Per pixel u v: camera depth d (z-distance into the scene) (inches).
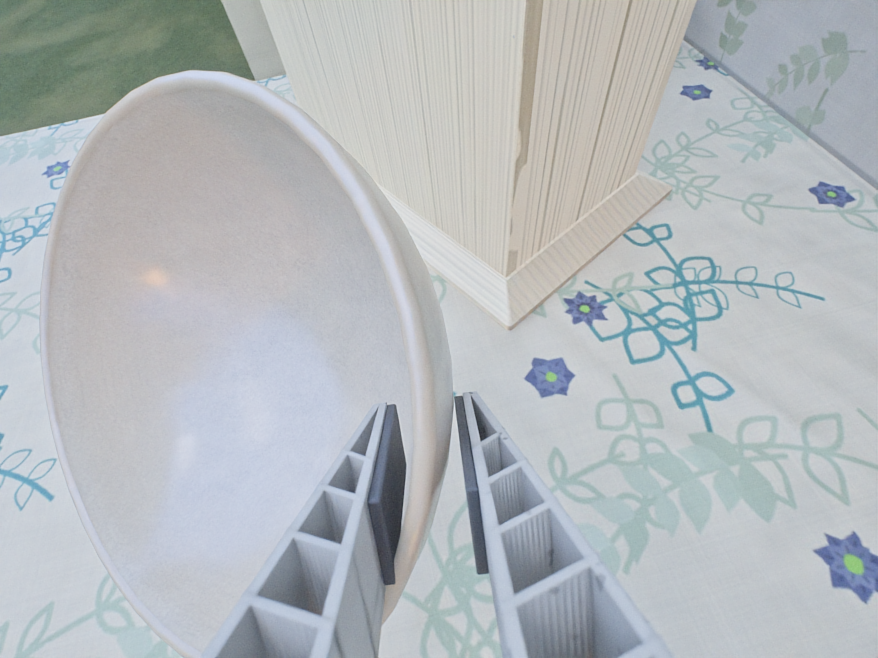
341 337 5.50
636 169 12.83
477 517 2.52
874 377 9.60
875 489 8.39
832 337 10.23
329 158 2.63
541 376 10.40
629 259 12.12
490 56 7.23
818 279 11.15
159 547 4.76
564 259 11.77
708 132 14.84
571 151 9.59
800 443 8.99
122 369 5.34
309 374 5.74
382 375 5.05
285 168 4.16
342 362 5.53
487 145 8.66
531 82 7.27
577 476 9.06
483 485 2.41
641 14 8.21
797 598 7.58
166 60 88.89
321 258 5.13
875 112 12.21
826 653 7.14
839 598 7.52
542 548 2.21
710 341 10.48
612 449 9.30
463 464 2.71
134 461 5.20
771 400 9.54
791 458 8.85
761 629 7.40
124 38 97.45
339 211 4.31
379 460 2.88
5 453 10.67
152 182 4.53
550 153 9.05
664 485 8.80
